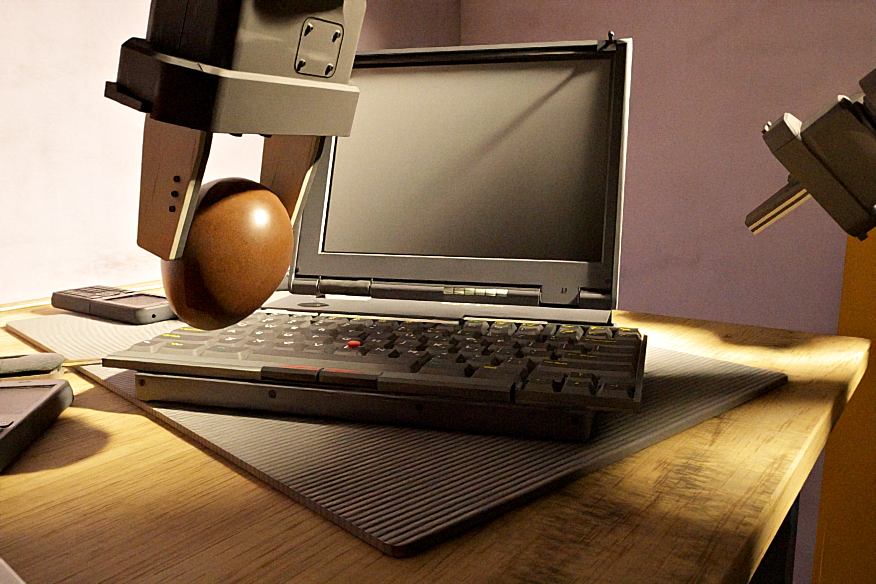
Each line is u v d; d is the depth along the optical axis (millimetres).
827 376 484
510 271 549
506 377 384
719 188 1112
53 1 748
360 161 599
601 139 551
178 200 320
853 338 583
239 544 278
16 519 298
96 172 801
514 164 565
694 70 1107
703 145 1115
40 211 757
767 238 1084
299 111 336
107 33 796
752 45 1058
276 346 441
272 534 285
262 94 312
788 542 576
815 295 1060
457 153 578
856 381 519
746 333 600
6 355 544
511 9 1257
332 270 587
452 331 487
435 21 1256
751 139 1077
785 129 641
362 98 609
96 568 263
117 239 828
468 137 578
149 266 864
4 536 285
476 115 580
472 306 541
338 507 297
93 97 791
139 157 840
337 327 489
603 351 427
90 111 789
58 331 597
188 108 292
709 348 555
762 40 1050
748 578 284
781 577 582
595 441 364
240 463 345
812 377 482
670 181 1150
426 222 575
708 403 418
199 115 294
